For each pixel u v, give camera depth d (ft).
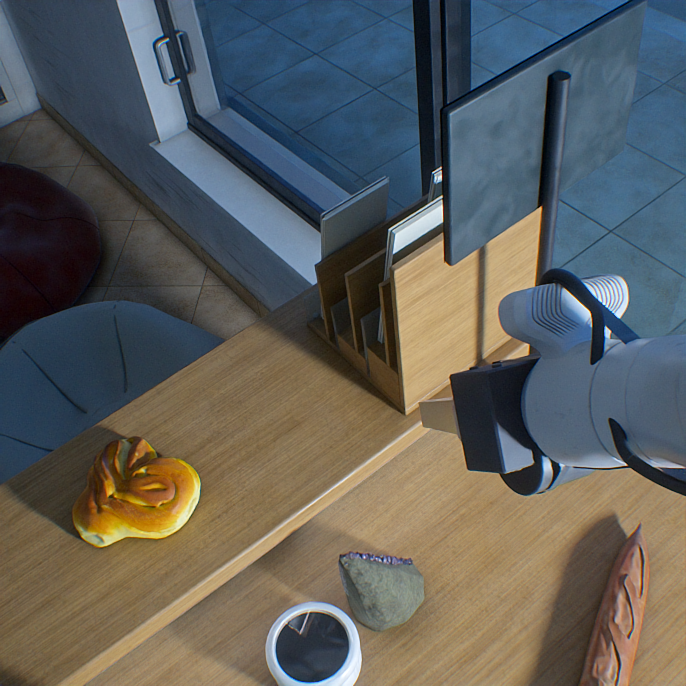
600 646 3.162
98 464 3.362
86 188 10.548
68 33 8.967
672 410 1.309
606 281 1.663
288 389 3.655
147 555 3.217
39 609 3.122
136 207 10.172
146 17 7.519
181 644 3.486
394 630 3.415
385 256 3.286
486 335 3.522
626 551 3.409
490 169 2.446
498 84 2.255
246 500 3.323
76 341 7.406
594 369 1.508
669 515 3.582
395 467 3.915
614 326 1.539
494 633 3.354
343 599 3.529
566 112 2.434
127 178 10.158
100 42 8.242
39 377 7.229
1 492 3.487
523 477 1.747
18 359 7.114
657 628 3.277
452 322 3.291
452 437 3.982
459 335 3.382
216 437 3.537
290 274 7.415
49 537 3.320
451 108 2.205
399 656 3.343
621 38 2.483
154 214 9.981
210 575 3.135
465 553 3.595
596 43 2.419
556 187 2.630
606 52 2.476
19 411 6.981
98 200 10.357
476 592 3.476
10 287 8.558
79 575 3.195
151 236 9.788
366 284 3.312
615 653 3.135
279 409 3.591
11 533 3.352
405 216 3.576
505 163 2.475
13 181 9.740
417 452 3.953
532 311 1.578
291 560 3.675
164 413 3.653
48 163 11.011
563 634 3.314
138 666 3.445
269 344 3.834
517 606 3.414
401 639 3.387
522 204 2.658
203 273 9.275
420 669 3.299
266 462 3.426
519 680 3.221
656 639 3.250
